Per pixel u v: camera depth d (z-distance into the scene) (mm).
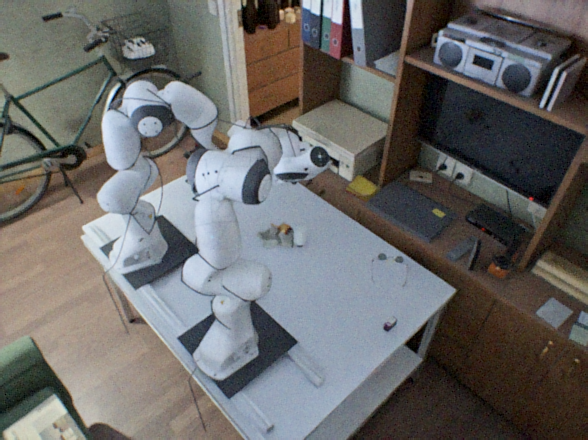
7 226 3016
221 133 3656
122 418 2117
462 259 1821
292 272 1816
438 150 1999
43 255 2834
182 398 2184
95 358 2334
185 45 3436
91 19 3043
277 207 2088
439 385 2228
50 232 2976
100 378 2257
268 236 1940
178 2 3221
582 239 1821
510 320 1743
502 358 1876
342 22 1793
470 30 1535
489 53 1479
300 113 2318
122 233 1972
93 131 3465
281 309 1691
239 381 1452
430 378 2254
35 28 2850
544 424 1877
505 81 1479
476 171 1895
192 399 2180
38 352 1694
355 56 1839
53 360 2326
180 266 1839
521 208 1960
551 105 1403
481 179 2041
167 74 3230
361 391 1967
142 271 1774
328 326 1638
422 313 1677
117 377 2260
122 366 2302
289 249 1903
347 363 1535
